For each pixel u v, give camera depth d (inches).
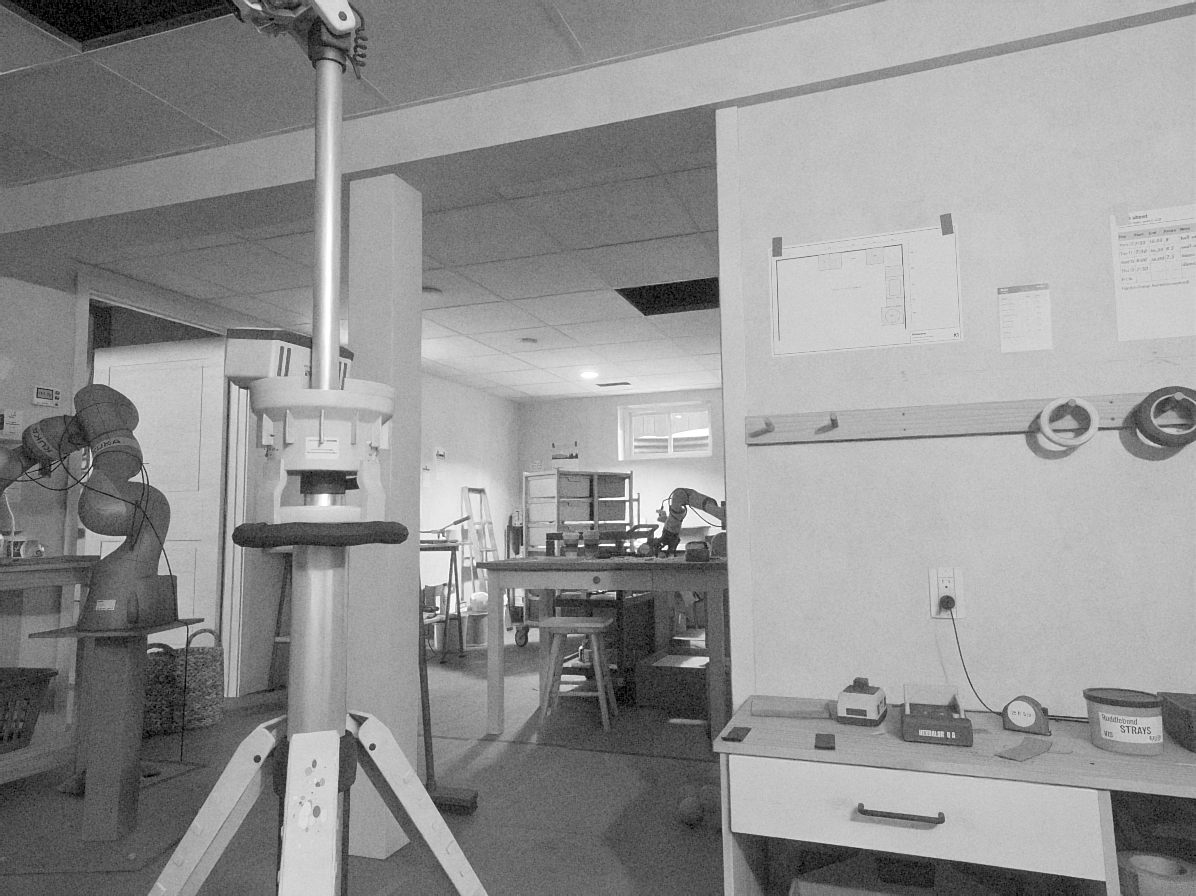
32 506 136.80
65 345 143.44
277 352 41.41
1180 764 54.56
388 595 91.26
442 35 80.44
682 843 91.38
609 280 160.38
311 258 145.53
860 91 78.26
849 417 75.12
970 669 70.61
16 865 88.99
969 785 54.05
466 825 97.82
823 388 76.90
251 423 182.54
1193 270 67.70
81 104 93.40
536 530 239.26
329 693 40.73
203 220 110.52
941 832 54.38
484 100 90.38
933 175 75.28
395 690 91.58
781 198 79.93
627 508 297.49
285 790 39.47
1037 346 70.97
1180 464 66.82
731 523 78.19
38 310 139.38
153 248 140.06
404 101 92.60
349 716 43.86
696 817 95.60
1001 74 74.11
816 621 75.25
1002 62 74.18
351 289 96.75
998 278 72.62
